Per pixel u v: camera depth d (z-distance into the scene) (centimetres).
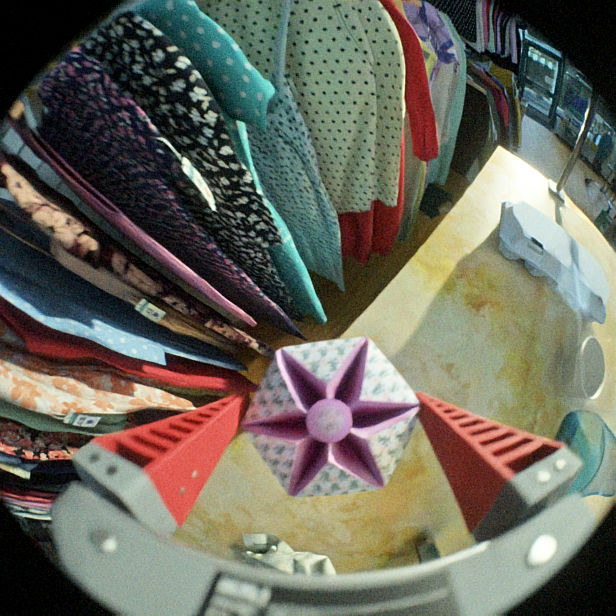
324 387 10.4
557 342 19.9
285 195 51.6
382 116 28.7
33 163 13.8
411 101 25.7
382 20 10.4
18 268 9.2
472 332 24.8
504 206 25.4
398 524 18.0
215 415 8.7
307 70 23.1
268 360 124.0
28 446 9.6
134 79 7.5
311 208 53.2
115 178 19.4
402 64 17.5
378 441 9.0
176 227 28.6
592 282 15.1
